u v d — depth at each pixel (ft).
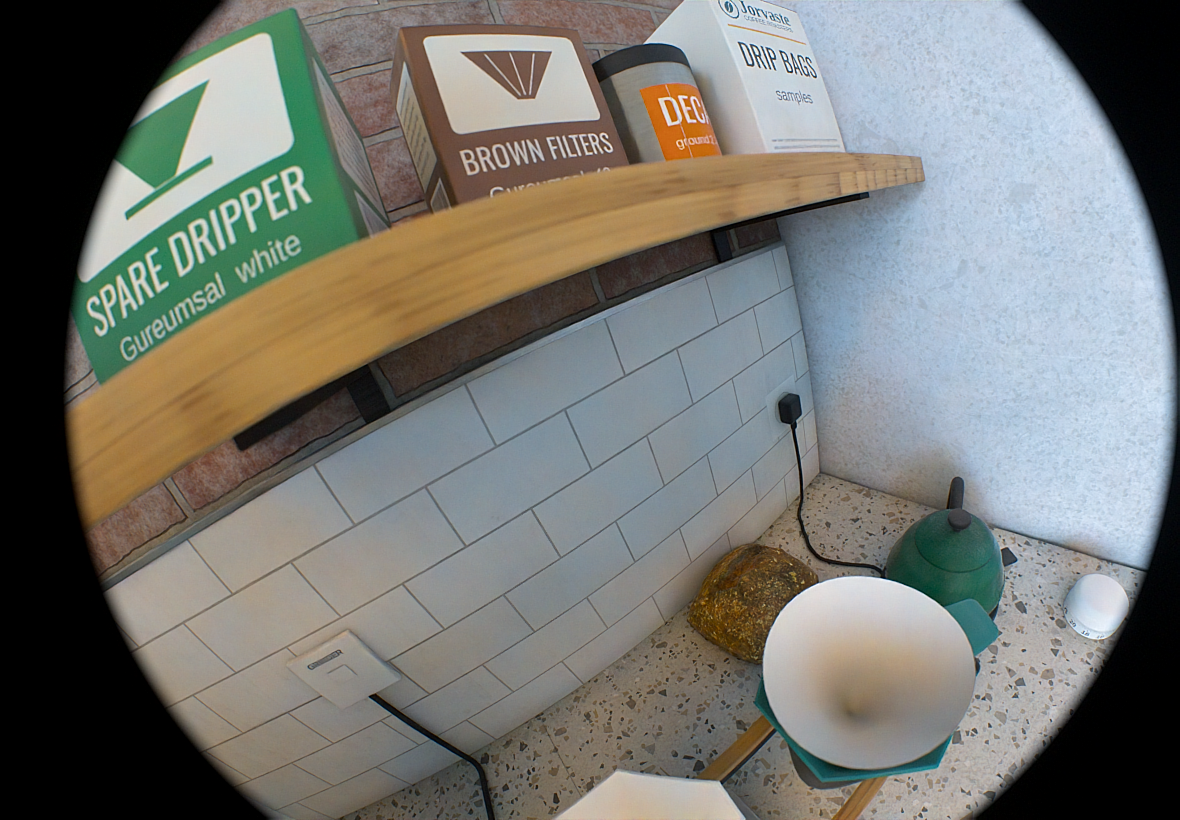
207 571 0.593
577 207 0.316
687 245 1.359
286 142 0.260
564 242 0.315
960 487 1.111
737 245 1.507
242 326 0.187
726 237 1.426
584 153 0.630
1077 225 0.601
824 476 2.065
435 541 0.969
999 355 1.007
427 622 0.969
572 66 0.586
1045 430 0.912
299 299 0.209
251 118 0.233
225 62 0.194
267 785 0.604
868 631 0.577
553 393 1.117
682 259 1.355
